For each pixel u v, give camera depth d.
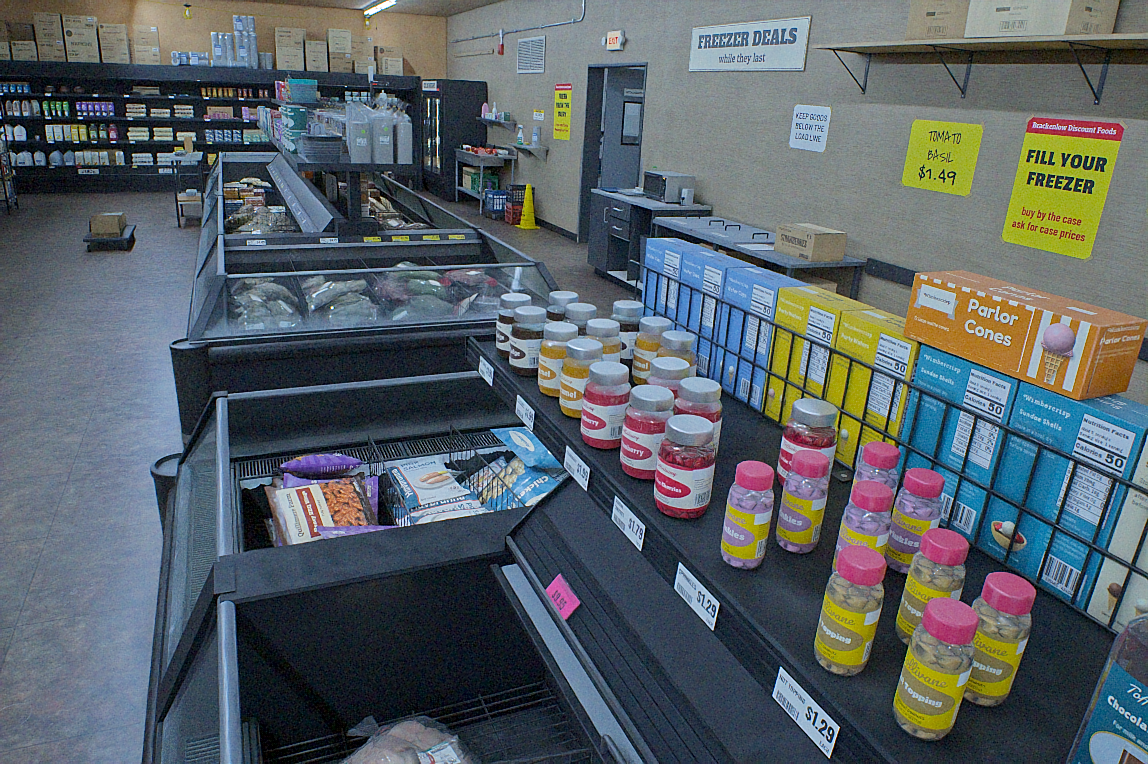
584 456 1.014
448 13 14.048
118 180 12.508
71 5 12.206
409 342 4.047
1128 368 0.749
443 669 1.644
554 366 1.197
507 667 1.714
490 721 1.627
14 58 11.386
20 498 3.341
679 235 7.152
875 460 0.827
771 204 6.409
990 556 0.836
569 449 1.047
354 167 4.727
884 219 5.303
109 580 2.834
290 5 13.505
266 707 1.499
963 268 4.752
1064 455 0.746
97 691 2.309
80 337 5.465
